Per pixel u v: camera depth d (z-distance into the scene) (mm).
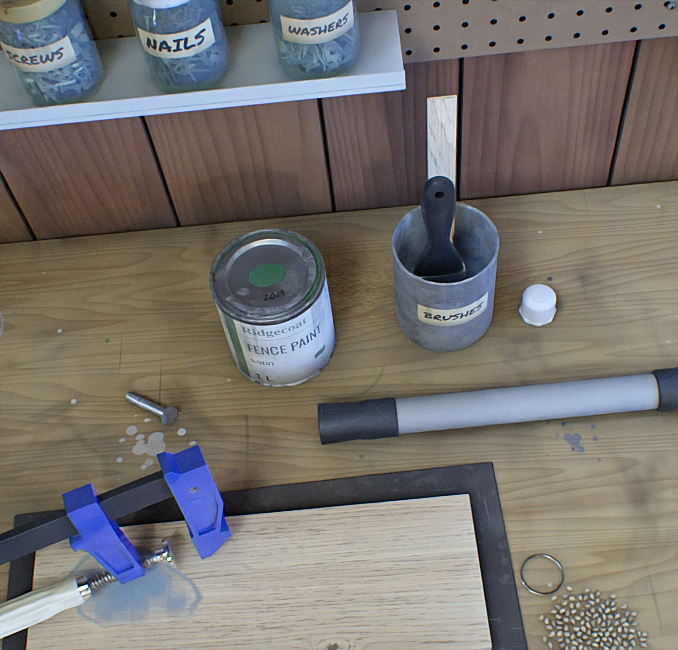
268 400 1023
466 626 858
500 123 1048
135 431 1018
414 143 1066
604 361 1011
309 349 990
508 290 1069
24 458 1013
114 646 877
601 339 1026
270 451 991
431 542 901
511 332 1040
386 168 1096
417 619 865
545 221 1114
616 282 1062
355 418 961
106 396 1043
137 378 1052
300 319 943
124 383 1050
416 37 914
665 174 1125
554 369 1012
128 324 1090
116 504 818
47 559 926
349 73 847
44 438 1023
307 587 889
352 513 923
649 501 927
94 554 846
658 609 873
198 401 1030
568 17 903
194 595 895
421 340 1028
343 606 877
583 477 946
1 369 1074
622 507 927
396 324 1058
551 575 898
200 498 847
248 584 896
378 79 829
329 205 1143
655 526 914
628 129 1063
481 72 988
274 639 867
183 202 1128
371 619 869
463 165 1098
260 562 906
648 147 1087
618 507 927
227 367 1049
